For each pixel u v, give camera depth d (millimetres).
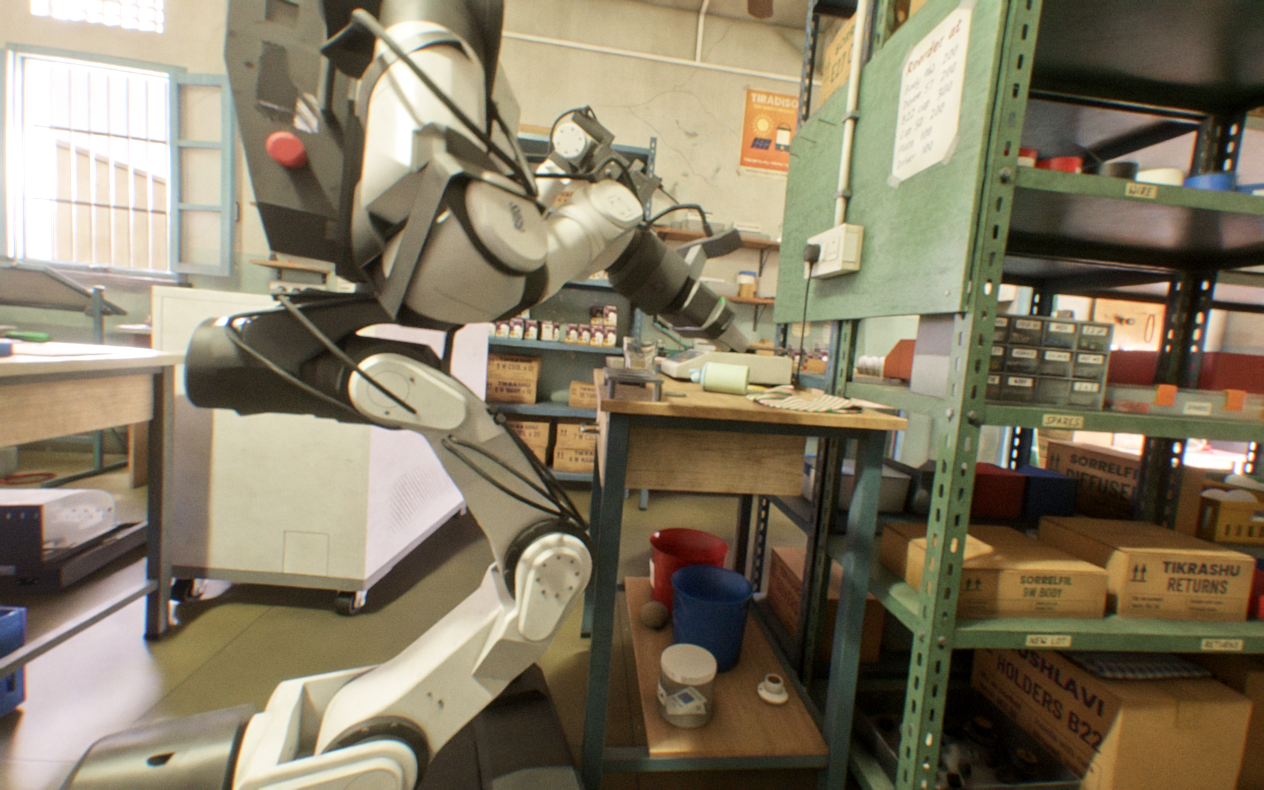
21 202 2784
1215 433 838
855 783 1081
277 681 1240
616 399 816
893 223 959
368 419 622
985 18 766
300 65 557
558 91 3044
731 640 1119
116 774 600
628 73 3084
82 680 1203
